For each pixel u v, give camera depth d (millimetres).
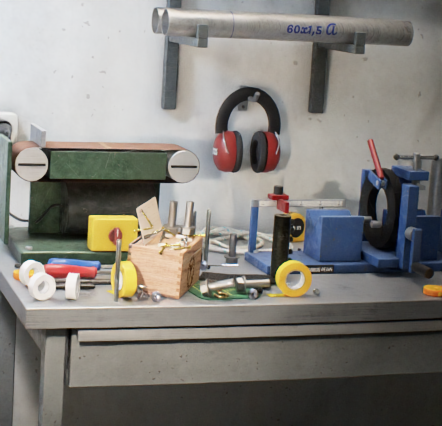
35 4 2889
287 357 2464
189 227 2499
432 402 3266
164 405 3091
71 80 2931
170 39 2931
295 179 3090
